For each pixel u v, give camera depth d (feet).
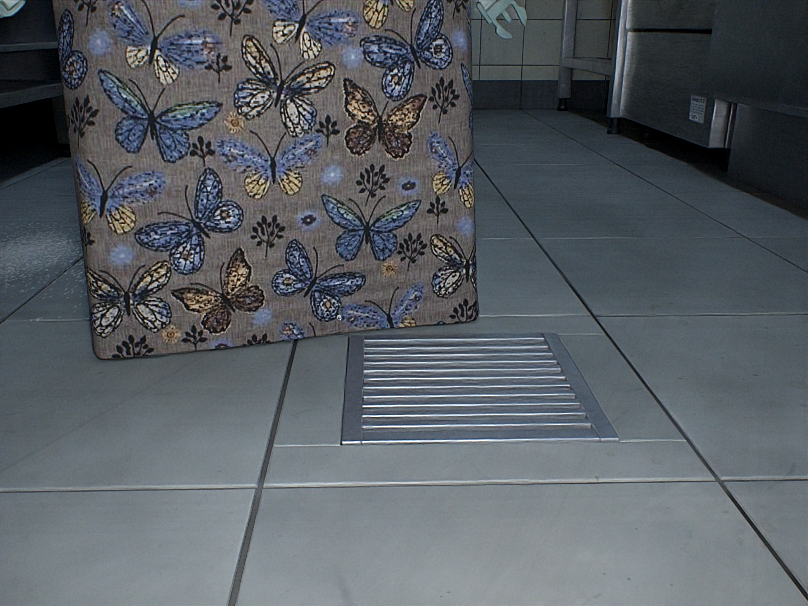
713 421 1.866
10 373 2.115
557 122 7.666
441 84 2.208
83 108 1.977
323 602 1.277
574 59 8.003
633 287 2.821
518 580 1.328
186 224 2.084
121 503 1.540
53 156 5.610
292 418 1.874
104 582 1.321
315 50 2.001
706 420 1.870
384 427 1.829
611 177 4.876
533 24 8.571
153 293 2.142
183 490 1.585
